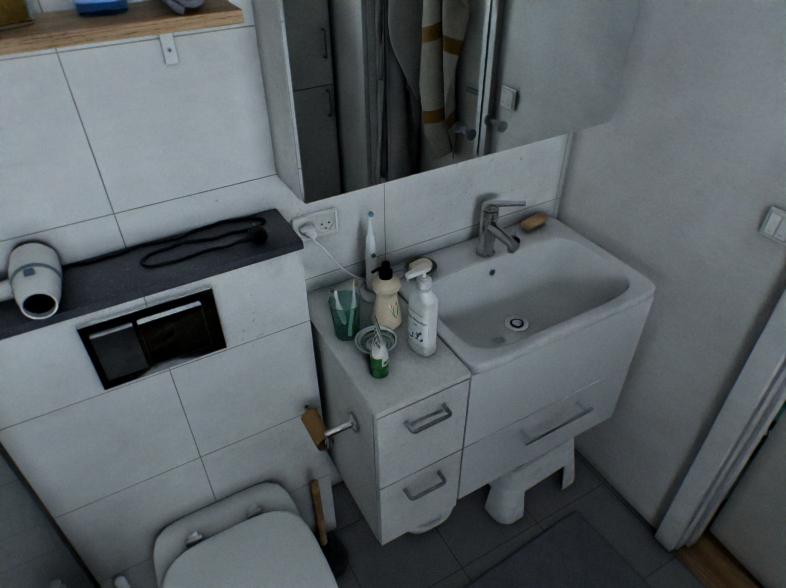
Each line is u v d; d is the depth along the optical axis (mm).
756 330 1325
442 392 1221
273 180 1243
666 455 1707
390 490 1337
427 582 1730
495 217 1505
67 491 1235
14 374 1030
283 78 1003
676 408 1614
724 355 1422
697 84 1265
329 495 1747
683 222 1406
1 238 1036
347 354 1282
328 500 1760
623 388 1780
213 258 1128
